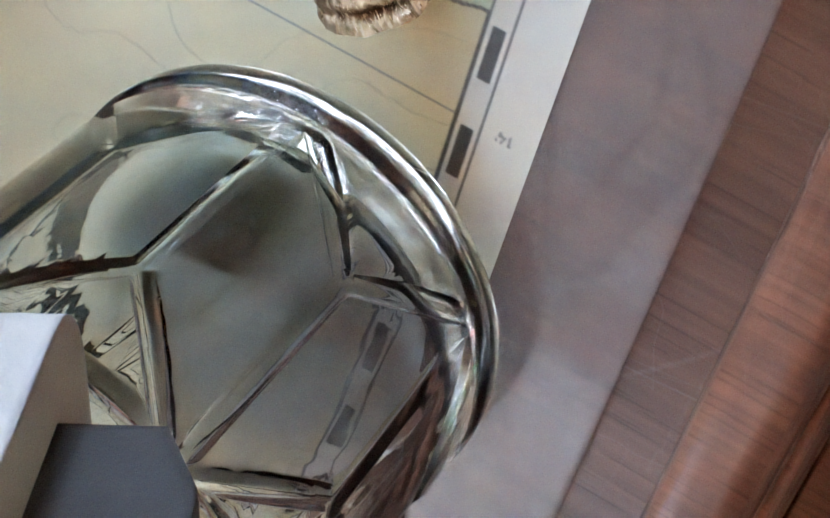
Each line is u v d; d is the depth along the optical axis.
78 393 0.098
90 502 0.088
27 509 0.088
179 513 0.088
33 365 0.091
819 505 0.648
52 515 0.087
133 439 0.093
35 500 0.088
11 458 0.085
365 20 0.288
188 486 0.089
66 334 0.096
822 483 0.655
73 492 0.089
